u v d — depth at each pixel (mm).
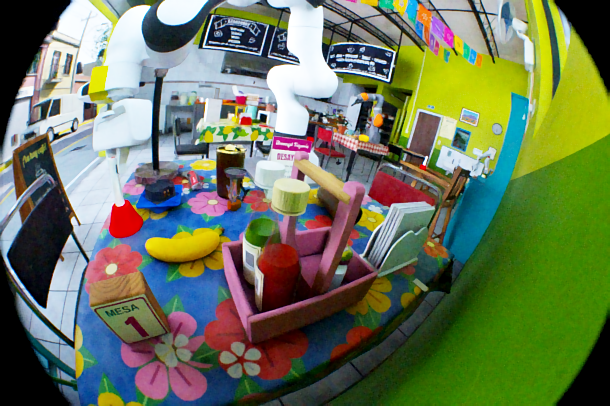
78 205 1021
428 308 1134
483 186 1478
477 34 2084
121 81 158
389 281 325
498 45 1921
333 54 4439
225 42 3184
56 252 179
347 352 198
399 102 6473
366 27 4129
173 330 160
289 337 202
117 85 155
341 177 3189
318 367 172
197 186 451
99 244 204
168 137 3976
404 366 265
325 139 2808
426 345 279
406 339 821
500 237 343
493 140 3216
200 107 3334
